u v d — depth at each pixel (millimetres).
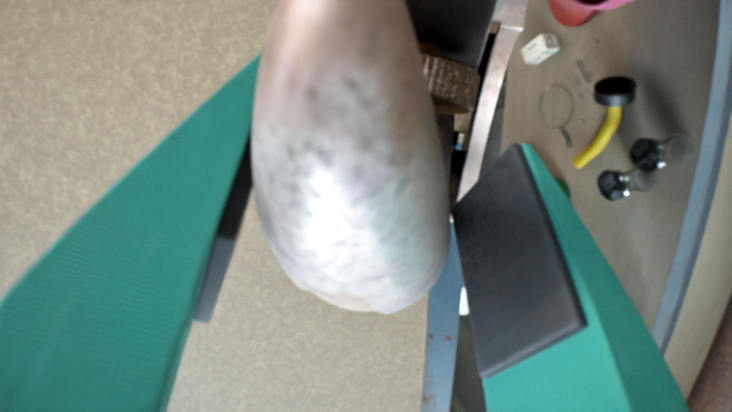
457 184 104
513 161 63
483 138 98
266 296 227
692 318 271
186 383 227
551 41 805
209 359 227
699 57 542
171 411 229
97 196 184
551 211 55
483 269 62
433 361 370
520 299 53
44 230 180
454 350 375
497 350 54
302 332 242
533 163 62
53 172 174
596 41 721
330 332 249
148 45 173
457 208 76
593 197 775
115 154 181
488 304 59
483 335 57
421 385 289
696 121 562
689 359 273
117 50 169
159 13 171
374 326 258
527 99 921
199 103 187
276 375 245
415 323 269
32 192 173
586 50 746
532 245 54
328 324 246
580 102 778
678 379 281
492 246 62
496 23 69
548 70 848
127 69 173
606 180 637
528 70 906
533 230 54
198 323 219
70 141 173
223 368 232
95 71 169
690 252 262
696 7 531
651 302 665
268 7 184
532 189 58
